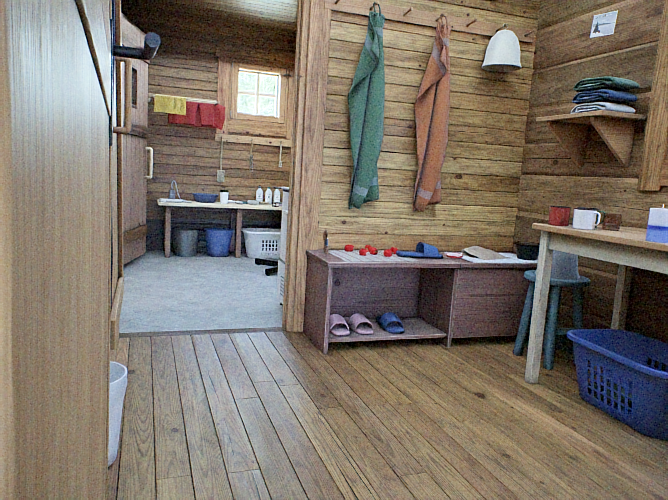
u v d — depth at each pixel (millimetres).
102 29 448
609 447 1906
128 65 1747
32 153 95
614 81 2455
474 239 3310
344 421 1962
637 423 2039
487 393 2310
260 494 1496
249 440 1789
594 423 2090
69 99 198
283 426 1895
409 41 2985
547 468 1735
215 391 2151
